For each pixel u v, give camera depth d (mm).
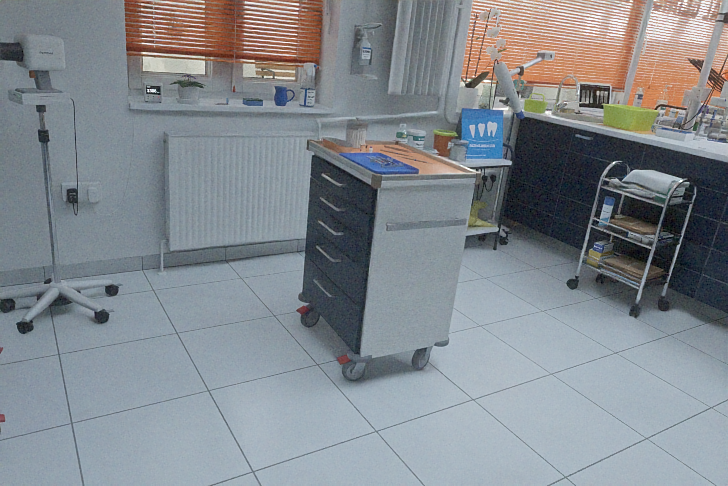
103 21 2494
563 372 2439
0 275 2624
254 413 1973
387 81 3363
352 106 3298
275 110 3026
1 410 1856
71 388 1999
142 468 1683
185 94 2775
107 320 2440
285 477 1707
